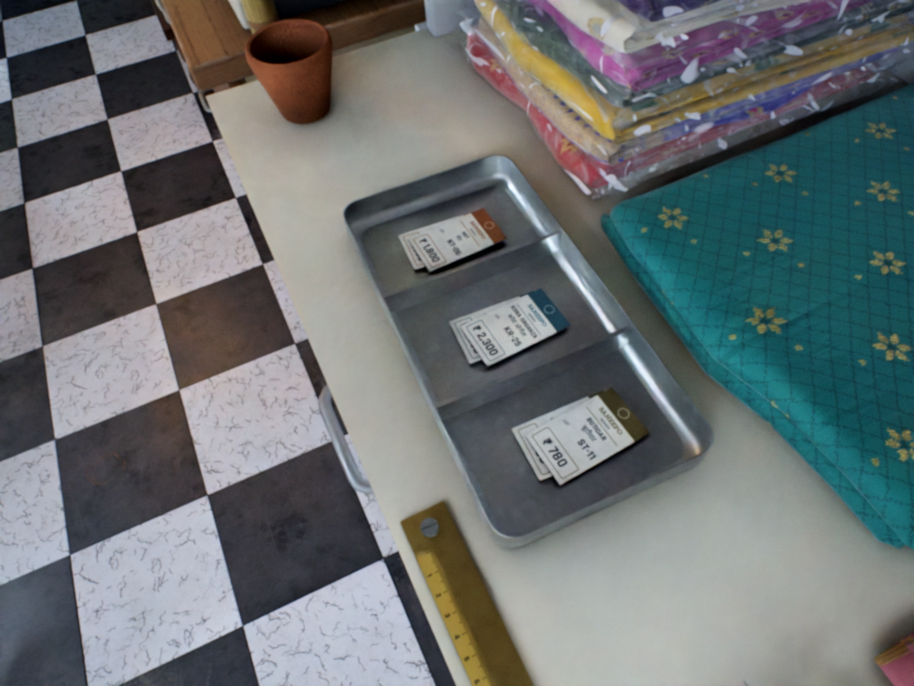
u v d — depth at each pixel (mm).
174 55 1950
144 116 1788
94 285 1447
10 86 1908
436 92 501
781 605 283
